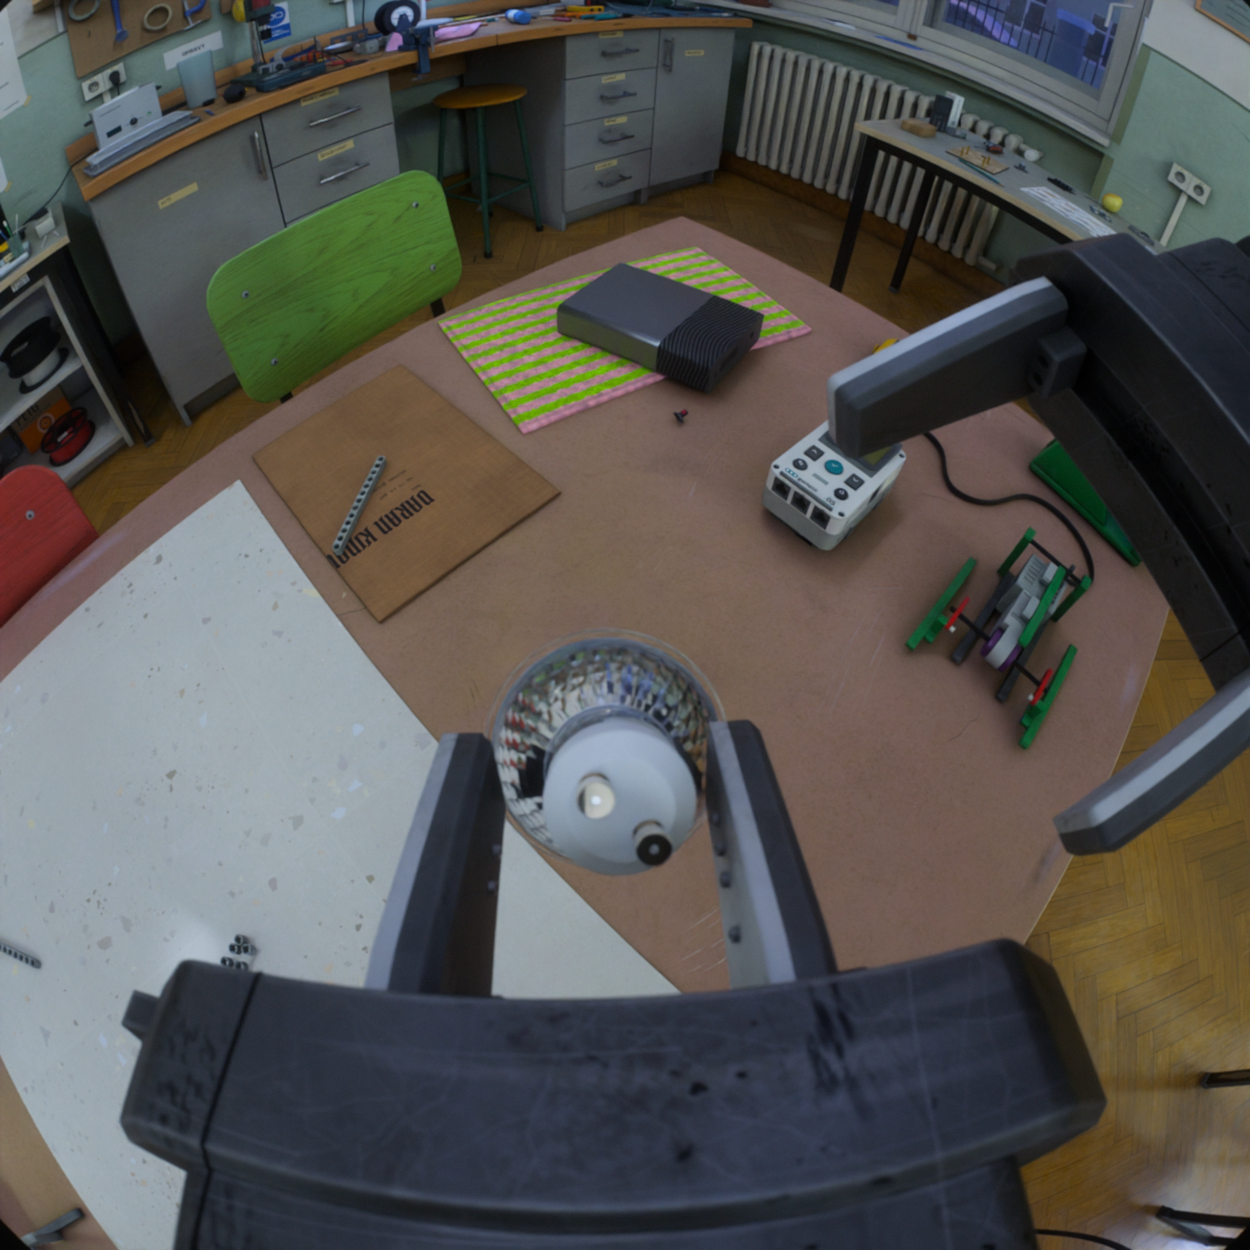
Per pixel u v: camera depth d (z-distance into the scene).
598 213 2.281
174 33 1.032
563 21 1.440
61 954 0.302
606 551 0.508
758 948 0.073
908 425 0.129
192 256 1.246
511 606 0.479
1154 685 1.283
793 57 1.876
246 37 1.237
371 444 0.557
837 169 2.154
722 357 0.584
